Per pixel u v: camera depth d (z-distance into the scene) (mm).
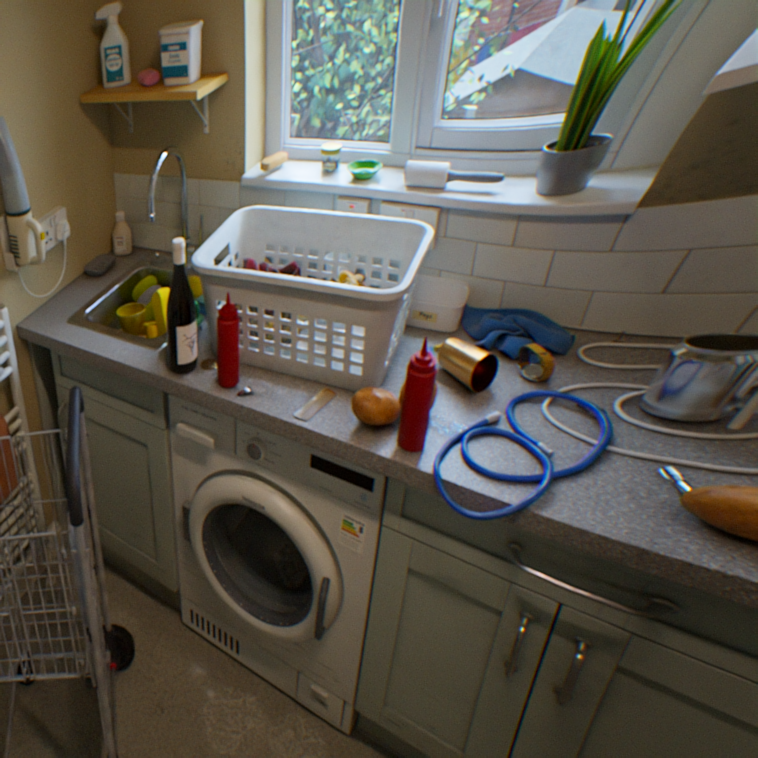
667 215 1281
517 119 1475
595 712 1208
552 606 1162
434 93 1558
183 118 1985
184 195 2003
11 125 1883
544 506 1083
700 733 1130
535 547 1146
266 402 1476
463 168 1563
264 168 1829
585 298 1389
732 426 1154
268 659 1891
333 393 1442
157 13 1905
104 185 2261
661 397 1173
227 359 1512
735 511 984
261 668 1934
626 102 1360
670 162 1260
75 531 1302
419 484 1227
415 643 1440
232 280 1505
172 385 1637
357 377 1408
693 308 1315
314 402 1432
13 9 1795
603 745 1229
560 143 1346
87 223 2239
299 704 1877
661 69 1318
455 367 1354
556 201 1348
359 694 1633
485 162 1523
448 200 1485
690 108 1320
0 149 1800
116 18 1918
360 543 1460
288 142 1904
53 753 1937
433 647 1406
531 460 1165
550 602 1162
